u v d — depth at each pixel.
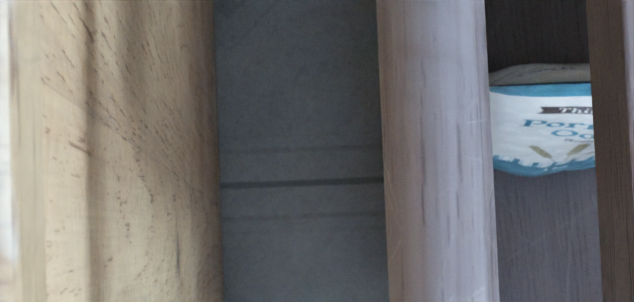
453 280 0.263
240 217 1.039
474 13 0.271
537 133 0.793
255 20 1.053
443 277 0.263
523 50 0.929
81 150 0.292
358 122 1.048
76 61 0.289
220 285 0.971
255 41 1.051
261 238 1.038
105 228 0.328
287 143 1.045
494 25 0.930
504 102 0.735
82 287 0.285
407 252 0.266
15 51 0.165
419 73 0.267
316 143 1.046
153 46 0.485
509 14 0.931
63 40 0.272
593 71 0.347
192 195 0.682
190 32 0.719
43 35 0.247
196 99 0.753
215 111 1.003
